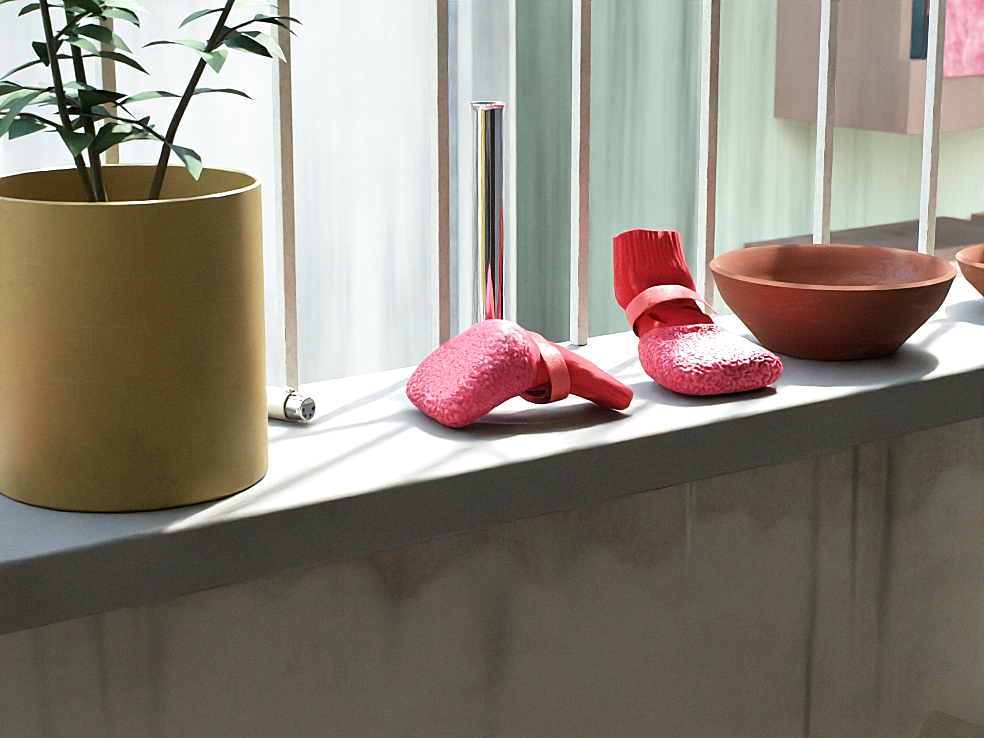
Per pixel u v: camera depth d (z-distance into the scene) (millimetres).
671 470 1296
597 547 1338
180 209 1088
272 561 1130
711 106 1551
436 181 1417
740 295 1462
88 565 1063
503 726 1319
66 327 1091
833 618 1488
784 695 1472
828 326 1435
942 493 1533
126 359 1094
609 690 1369
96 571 1067
